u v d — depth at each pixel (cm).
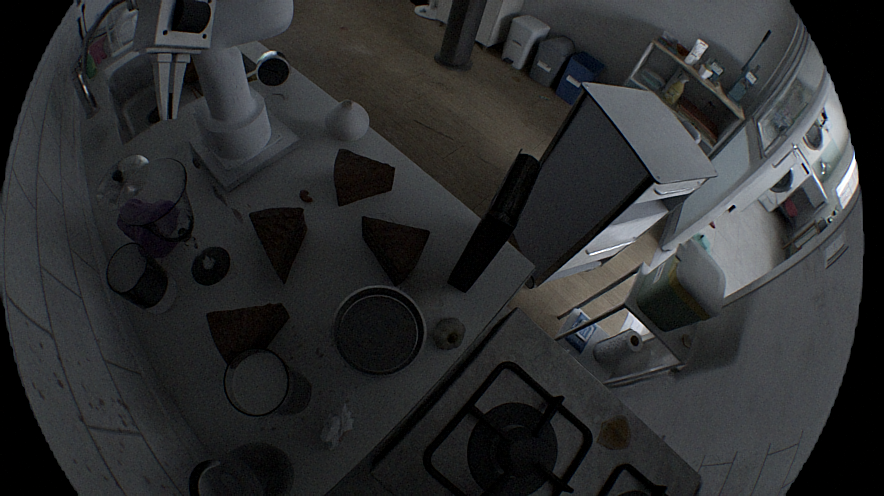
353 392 42.3
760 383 49.4
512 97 233.3
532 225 142.0
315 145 62.3
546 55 231.5
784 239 248.7
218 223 50.3
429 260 54.5
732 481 36.1
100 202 46.0
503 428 44.6
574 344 125.3
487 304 52.5
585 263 141.5
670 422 72.5
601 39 218.2
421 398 44.6
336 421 37.1
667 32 173.8
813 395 27.8
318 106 68.1
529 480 42.6
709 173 89.6
